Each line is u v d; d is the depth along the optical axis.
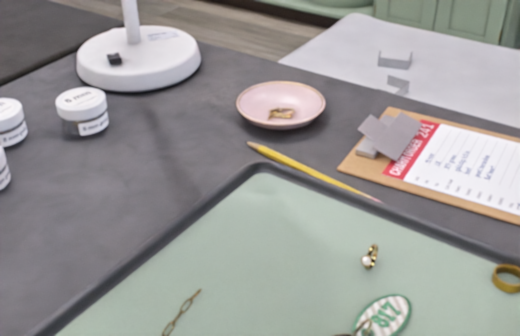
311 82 0.683
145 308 0.412
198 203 0.489
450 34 2.700
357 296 0.417
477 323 0.396
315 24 3.162
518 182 0.520
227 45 2.987
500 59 1.130
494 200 0.500
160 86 0.667
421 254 0.449
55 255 0.462
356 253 0.451
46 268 0.451
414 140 0.576
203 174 0.543
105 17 0.855
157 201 0.513
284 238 0.466
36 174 0.548
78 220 0.495
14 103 0.591
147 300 0.417
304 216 0.487
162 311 0.409
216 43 3.008
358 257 0.448
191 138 0.592
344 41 1.204
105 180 0.539
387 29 1.248
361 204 0.492
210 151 0.573
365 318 0.395
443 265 0.439
